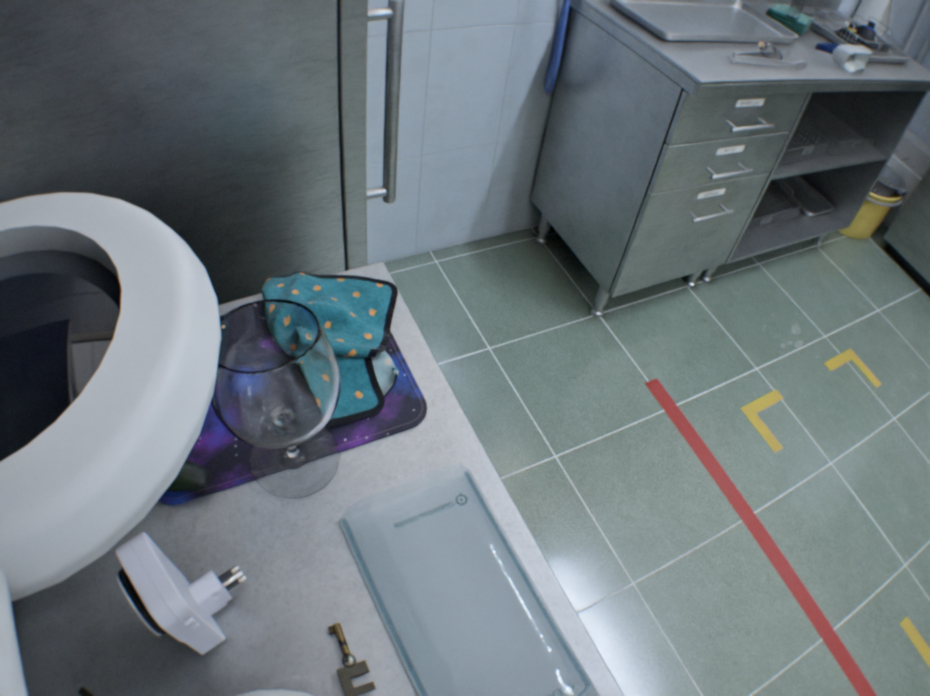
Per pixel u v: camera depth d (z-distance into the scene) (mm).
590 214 1815
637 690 1269
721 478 1664
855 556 1538
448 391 651
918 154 2681
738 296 2165
